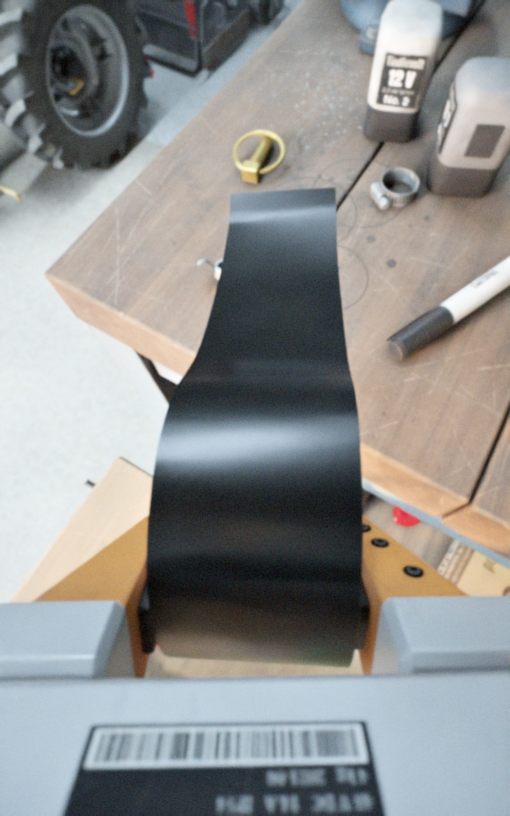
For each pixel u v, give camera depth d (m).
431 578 0.077
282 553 0.071
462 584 0.705
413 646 0.059
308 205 0.144
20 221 1.516
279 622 0.074
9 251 1.467
